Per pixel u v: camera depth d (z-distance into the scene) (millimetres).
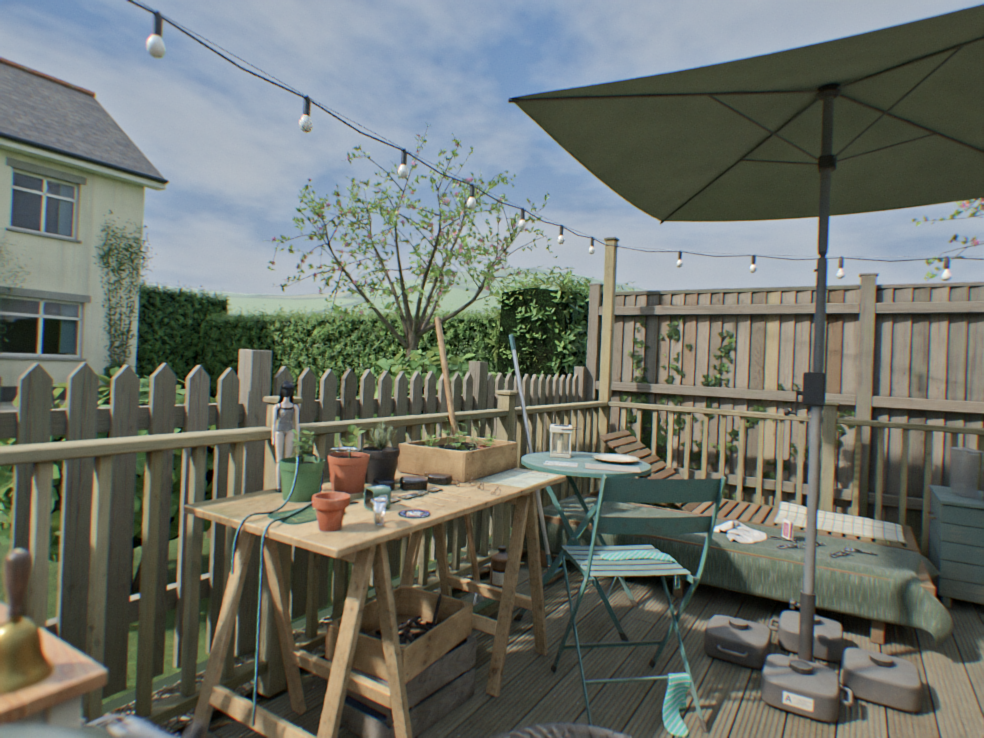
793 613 2574
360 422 2263
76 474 1727
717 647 2303
